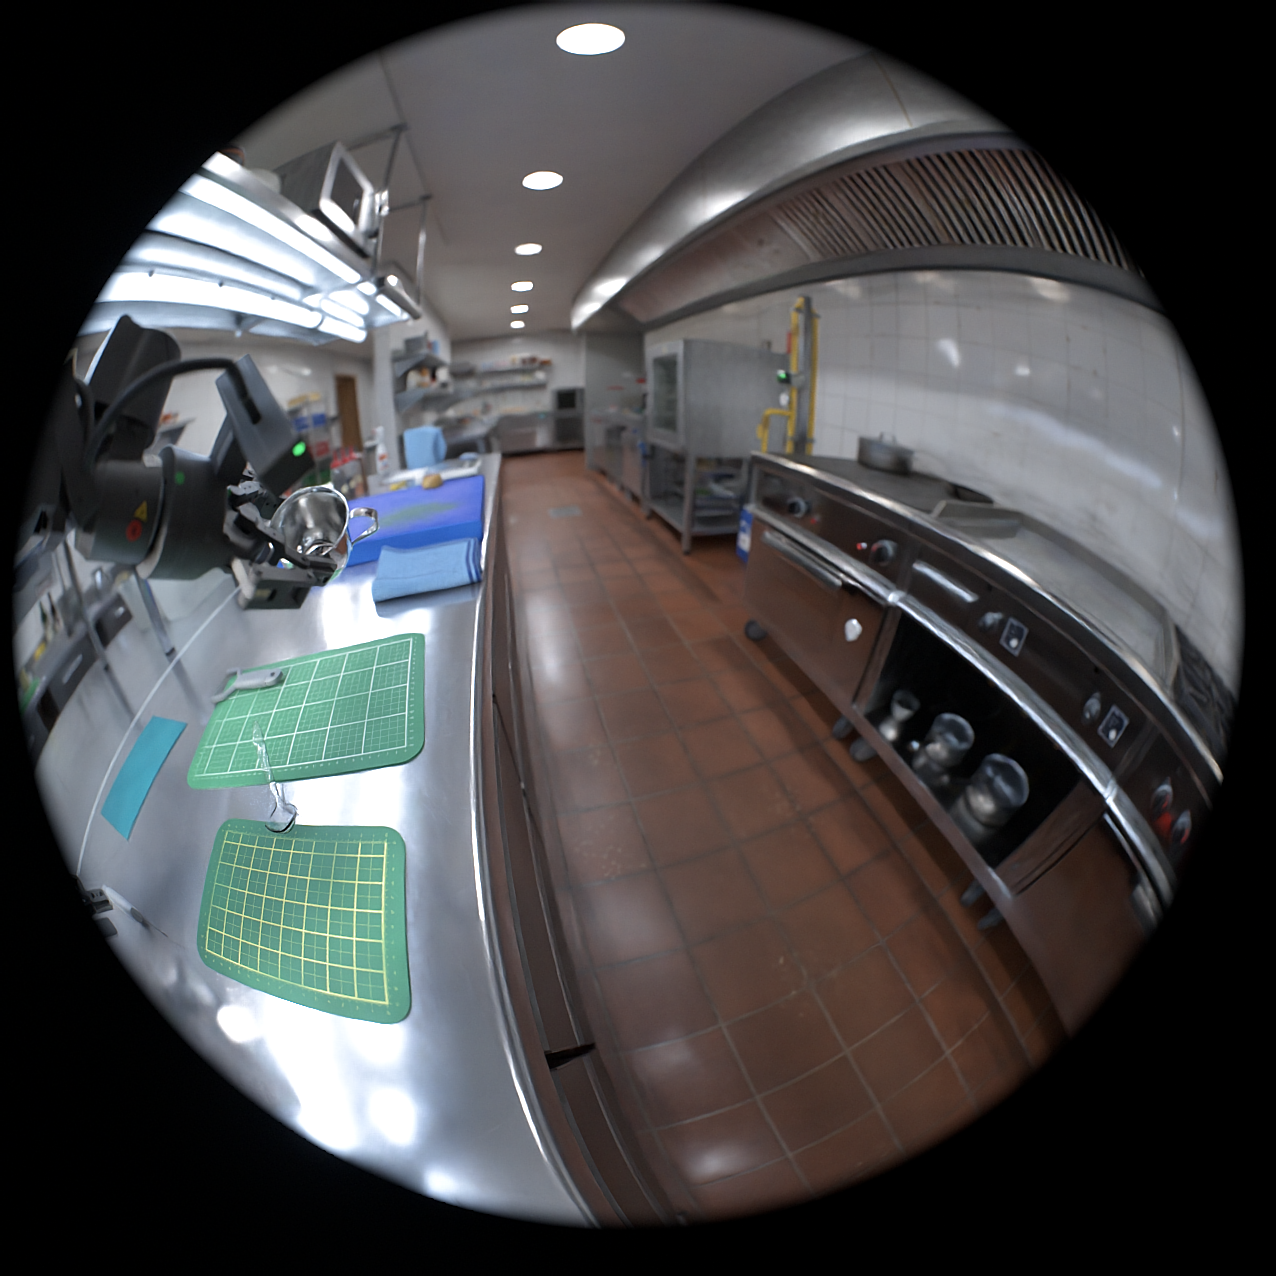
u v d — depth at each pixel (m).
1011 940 0.467
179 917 0.089
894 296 1.318
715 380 2.291
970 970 0.462
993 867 0.586
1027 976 0.308
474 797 0.303
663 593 2.388
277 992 0.096
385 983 0.145
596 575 2.601
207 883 0.142
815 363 1.441
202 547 0.125
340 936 0.165
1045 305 0.531
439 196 1.146
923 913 0.704
